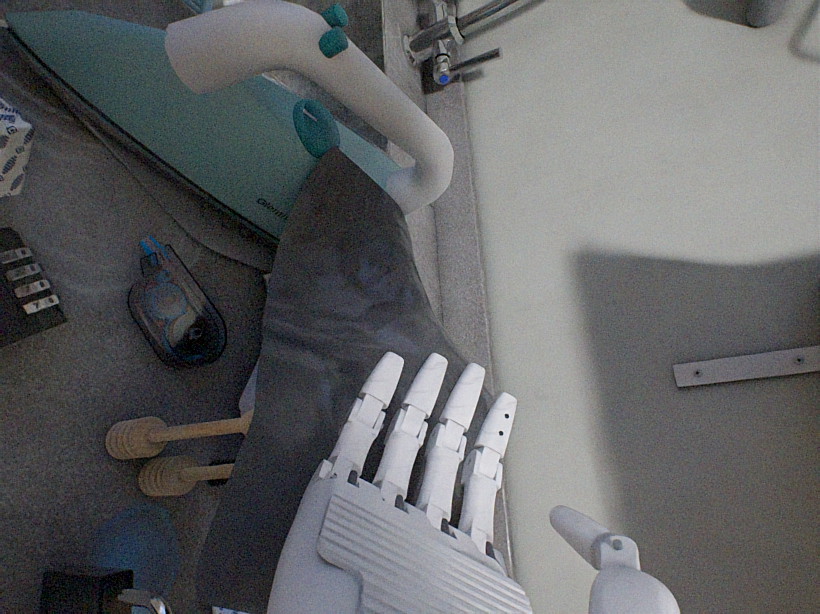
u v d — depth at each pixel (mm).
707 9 560
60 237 260
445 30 675
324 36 254
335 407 247
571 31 648
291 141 316
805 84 490
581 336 546
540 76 657
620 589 145
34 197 254
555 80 643
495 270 622
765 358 447
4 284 221
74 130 278
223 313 340
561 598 493
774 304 460
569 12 657
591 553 173
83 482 245
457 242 645
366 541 136
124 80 264
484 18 662
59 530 233
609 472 498
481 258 629
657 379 496
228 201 337
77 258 265
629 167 563
